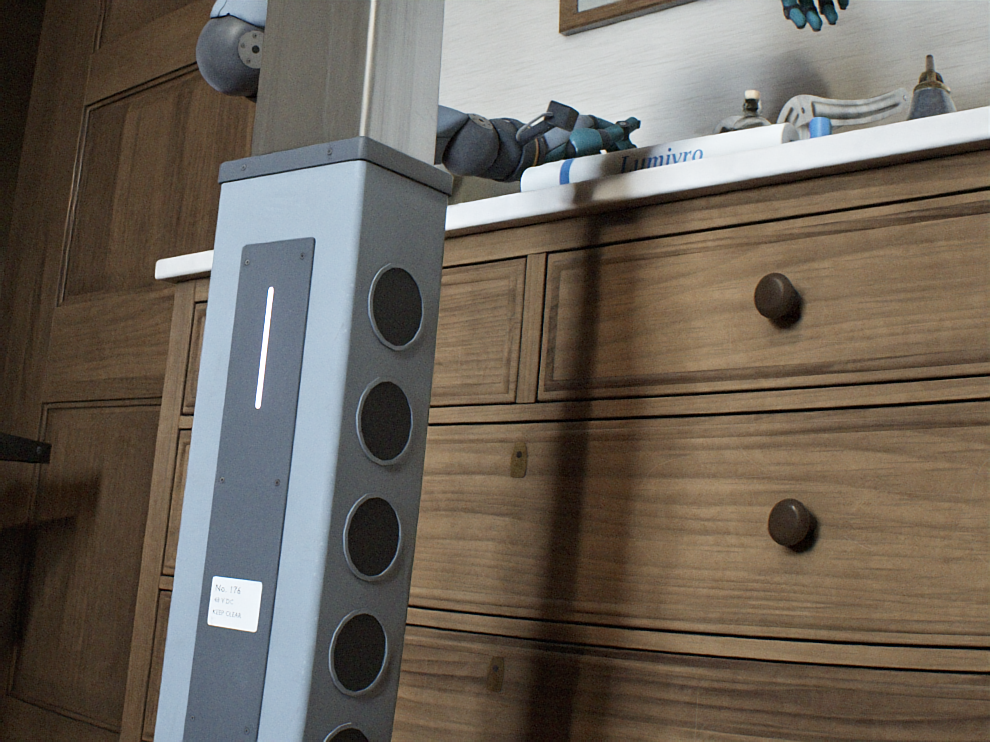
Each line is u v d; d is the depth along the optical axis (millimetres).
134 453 2540
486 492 1290
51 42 3320
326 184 910
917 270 954
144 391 2549
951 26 1484
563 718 1147
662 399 1142
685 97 1834
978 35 1449
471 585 1277
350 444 865
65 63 3205
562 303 1262
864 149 990
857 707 911
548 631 1187
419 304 918
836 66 1627
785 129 1128
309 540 851
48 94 3270
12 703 2719
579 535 1184
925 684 867
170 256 2579
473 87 2202
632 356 1180
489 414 1309
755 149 1083
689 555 1081
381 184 902
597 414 1199
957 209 929
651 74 1894
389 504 885
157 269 1808
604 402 1195
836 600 953
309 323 894
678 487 1107
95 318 2758
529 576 1221
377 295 891
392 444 891
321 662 836
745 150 1149
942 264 936
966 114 914
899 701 882
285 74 985
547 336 1269
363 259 885
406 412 902
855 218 1012
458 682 1260
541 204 1278
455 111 1344
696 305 1132
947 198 941
